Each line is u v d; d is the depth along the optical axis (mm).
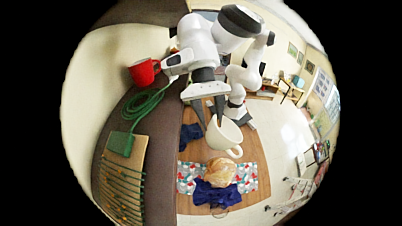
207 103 813
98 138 115
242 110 671
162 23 307
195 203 313
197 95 179
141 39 252
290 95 1875
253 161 478
